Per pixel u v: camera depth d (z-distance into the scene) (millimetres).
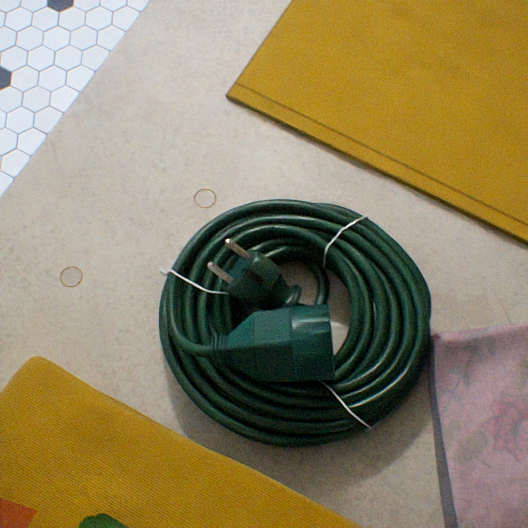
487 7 914
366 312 767
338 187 849
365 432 765
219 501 711
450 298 807
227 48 909
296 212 807
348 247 786
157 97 890
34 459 730
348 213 801
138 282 819
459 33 903
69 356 796
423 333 755
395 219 836
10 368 793
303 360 704
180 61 904
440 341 760
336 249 786
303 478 752
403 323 771
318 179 853
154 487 717
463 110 871
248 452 761
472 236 828
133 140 873
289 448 762
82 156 868
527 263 817
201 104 886
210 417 773
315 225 791
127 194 852
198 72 899
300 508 706
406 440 762
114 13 1904
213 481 715
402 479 750
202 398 745
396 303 768
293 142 868
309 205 798
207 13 925
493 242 825
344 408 732
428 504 742
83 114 885
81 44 1878
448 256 821
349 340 756
